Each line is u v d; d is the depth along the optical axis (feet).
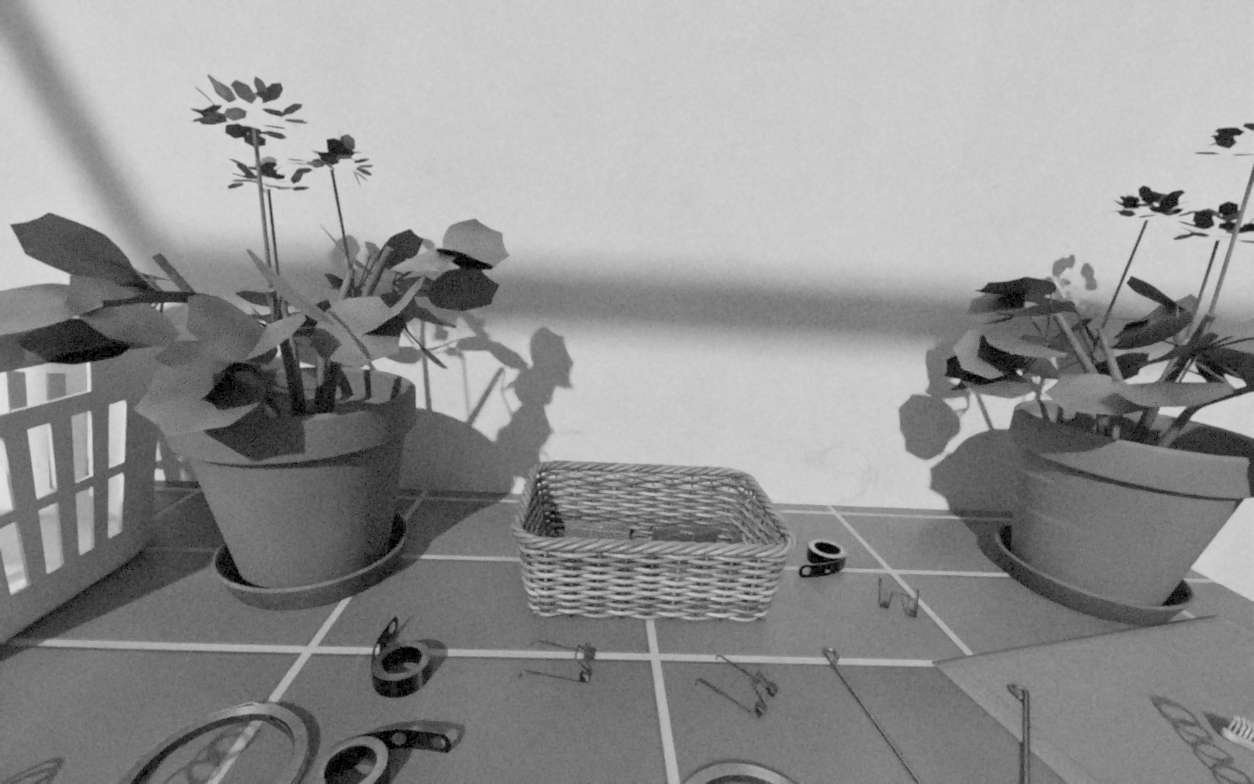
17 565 1.628
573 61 1.901
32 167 1.934
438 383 2.221
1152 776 1.155
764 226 2.088
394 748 1.124
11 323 1.062
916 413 2.339
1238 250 2.183
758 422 2.324
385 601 1.590
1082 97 1.996
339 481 1.453
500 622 1.529
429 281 1.728
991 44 1.934
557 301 2.142
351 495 1.497
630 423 2.304
